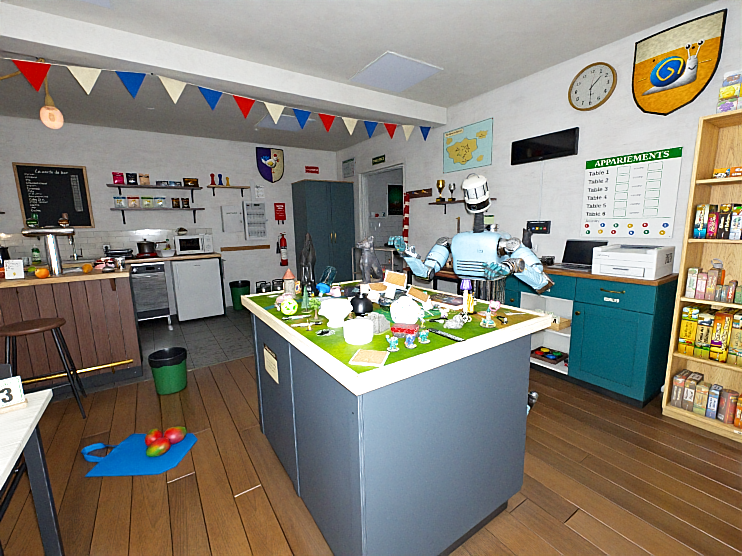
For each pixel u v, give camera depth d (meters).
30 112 3.697
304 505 1.552
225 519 1.488
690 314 2.033
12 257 3.961
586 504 1.522
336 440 1.096
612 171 2.580
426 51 2.568
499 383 1.303
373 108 3.336
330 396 1.097
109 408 2.427
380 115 3.520
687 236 1.978
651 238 2.436
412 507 1.106
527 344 1.383
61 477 1.763
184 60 2.414
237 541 1.383
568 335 2.580
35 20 1.981
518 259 1.452
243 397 2.537
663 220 2.358
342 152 5.947
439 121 3.842
